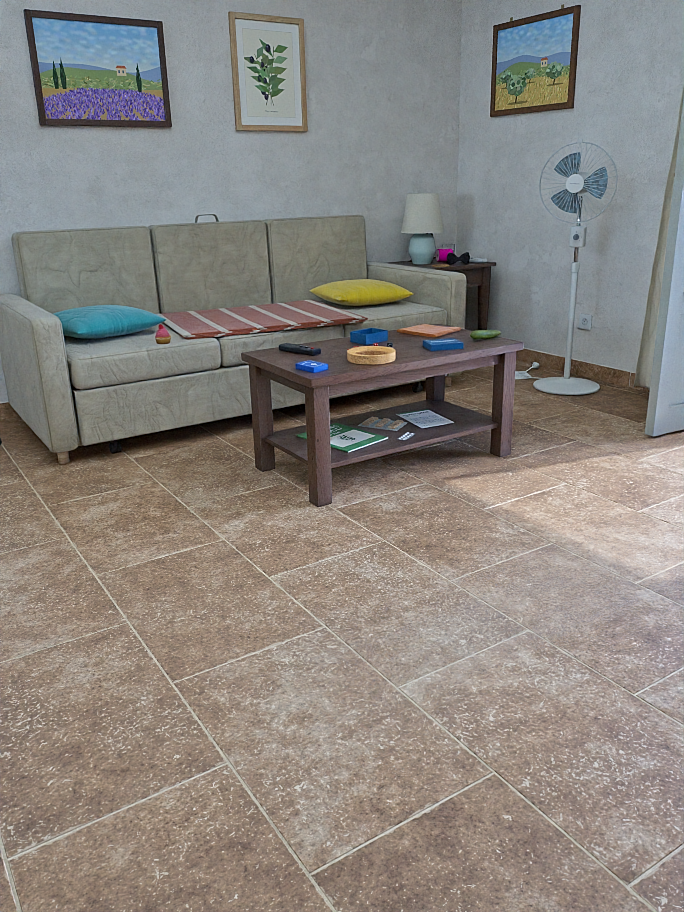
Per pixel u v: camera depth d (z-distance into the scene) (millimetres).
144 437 3410
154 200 3840
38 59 3388
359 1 4143
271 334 3396
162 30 3622
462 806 1374
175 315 3731
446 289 3905
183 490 2813
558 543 2345
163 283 3795
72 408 3013
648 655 1791
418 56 4431
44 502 2734
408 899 1199
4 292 3581
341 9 4100
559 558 2253
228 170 4004
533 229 4382
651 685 1690
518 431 3379
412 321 3794
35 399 3053
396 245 4705
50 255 3482
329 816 1359
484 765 1468
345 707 1638
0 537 2469
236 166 4021
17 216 3524
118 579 2190
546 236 4313
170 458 3143
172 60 3705
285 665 1784
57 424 2990
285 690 1697
